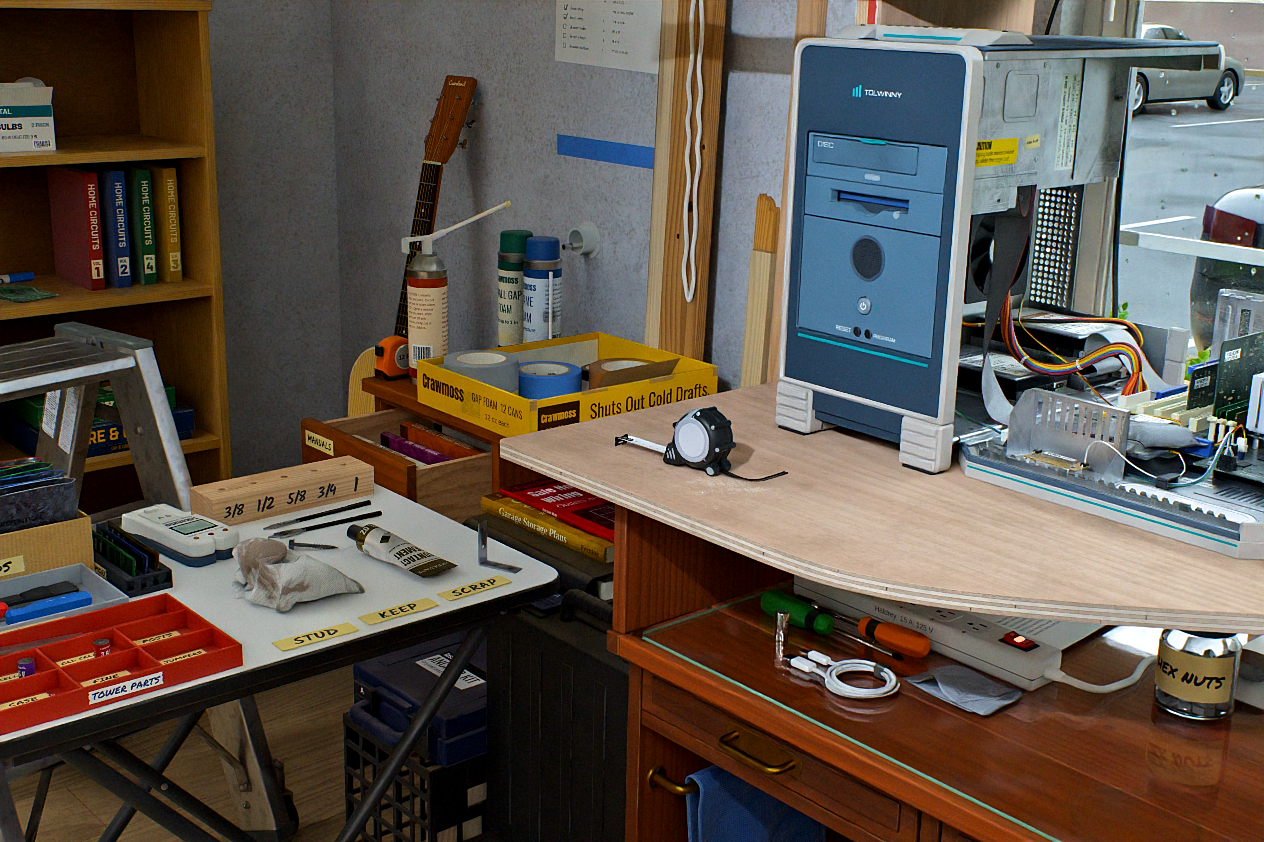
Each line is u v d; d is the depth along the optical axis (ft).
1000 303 5.487
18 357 7.397
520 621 6.595
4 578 5.354
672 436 5.442
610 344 8.567
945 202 4.873
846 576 4.240
